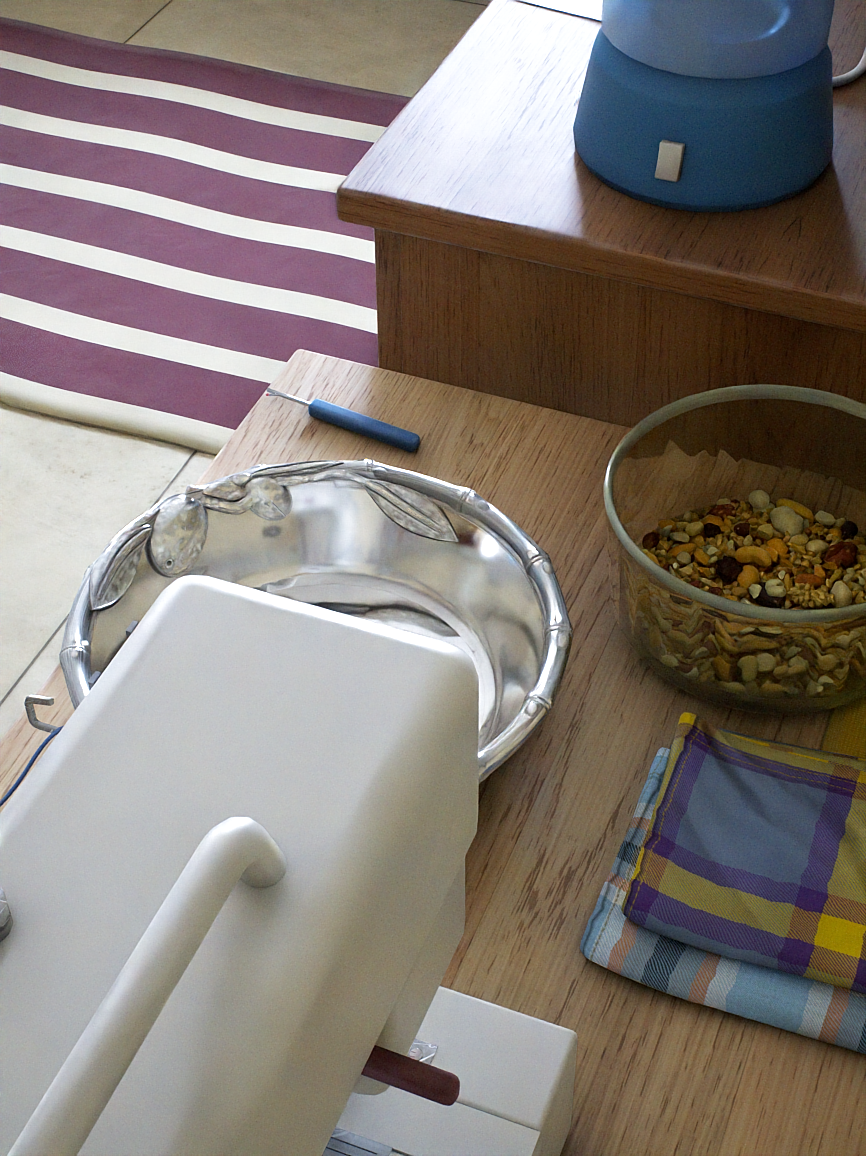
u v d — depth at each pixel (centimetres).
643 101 94.7
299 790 45.1
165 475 212.4
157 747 46.2
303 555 89.1
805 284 92.0
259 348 230.2
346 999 44.1
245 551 88.2
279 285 240.6
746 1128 68.2
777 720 83.4
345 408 99.4
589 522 93.6
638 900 73.0
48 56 288.1
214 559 87.5
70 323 234.4
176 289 240.1
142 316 235.6
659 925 72.7
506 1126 60.6
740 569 87.1
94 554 202.4
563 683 85.2
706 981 71.7
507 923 75.2
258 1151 40.3
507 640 83.8
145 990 37.3
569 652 79.0
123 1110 38.6
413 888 47.7
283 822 44.4
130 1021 36.8
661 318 97.7
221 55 289.1
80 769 45.7
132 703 47.4
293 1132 42.6
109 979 41.1
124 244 248.2
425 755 46.5
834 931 72.3
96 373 226.2
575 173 100.1
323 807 44.7
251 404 221.3
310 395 101.7
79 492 210.3
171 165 263.6
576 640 87.3
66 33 293.9
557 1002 72.4
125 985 37.4
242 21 297.8
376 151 102.0
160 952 38.0
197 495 86.4
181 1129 38.3
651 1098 69.2
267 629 49.3
